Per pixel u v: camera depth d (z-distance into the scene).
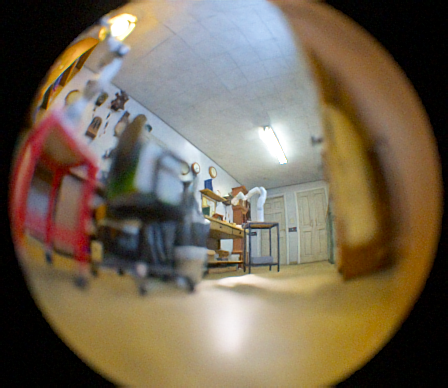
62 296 0.193
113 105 1.668
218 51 1.455
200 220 1.843
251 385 0.094
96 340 0.117
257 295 0.818
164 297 0.665
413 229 0.088
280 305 0.568
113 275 0.902
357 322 0.192
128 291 0.613
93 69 1.158
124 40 0.931
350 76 0.181
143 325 0.295
